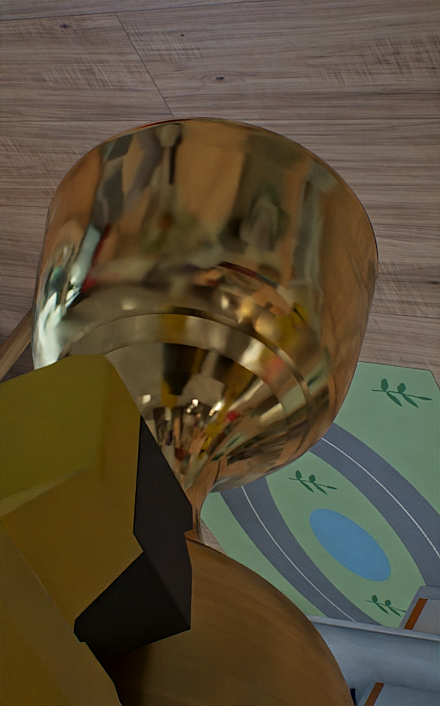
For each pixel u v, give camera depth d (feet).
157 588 0.314
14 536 0.233
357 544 8.873
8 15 6.543
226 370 0.480
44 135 7.160
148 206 0.496
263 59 5.852
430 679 3.616
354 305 0.517
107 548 0.281
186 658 0.349
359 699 3.990
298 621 0.390
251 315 0.481
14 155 7.460
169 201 0.496
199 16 5.856
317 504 8.737
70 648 0.177
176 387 0.479
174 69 6.207
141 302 0.481
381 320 6.854
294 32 5.632
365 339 7.055
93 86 6.619
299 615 0.395
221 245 0.484
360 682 3.887
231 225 0.489
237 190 0.500
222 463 0.488
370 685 3.832
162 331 0.479
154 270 0.481
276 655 0.367
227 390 0.482
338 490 8.447
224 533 9.840
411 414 7.361
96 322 0.488
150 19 6.034
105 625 0.320
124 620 0.319
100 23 6.233
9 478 0.314
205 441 0.480
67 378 0.341
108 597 0.315
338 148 6.036
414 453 7.650
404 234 6.250
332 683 0.383
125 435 0.325
